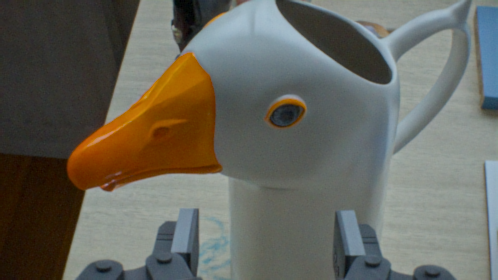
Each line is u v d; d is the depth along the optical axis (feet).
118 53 3.428
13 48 3.382
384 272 0.789
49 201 4.247
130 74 2.076
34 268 4.006
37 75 3.515
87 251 1.767
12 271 3.997
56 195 4.269
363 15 2.182
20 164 4.398
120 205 1.837
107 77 3.471
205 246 1.768
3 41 3.347
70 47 3.341
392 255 1.741
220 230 1.791
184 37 1.967
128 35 3.569
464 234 1.766
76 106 3.673
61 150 4.341
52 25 3.236
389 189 1.844
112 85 3.514
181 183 1.869
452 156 1.894
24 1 3.152
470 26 2.149
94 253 1.763
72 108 3.690
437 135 1.932
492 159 1.885
